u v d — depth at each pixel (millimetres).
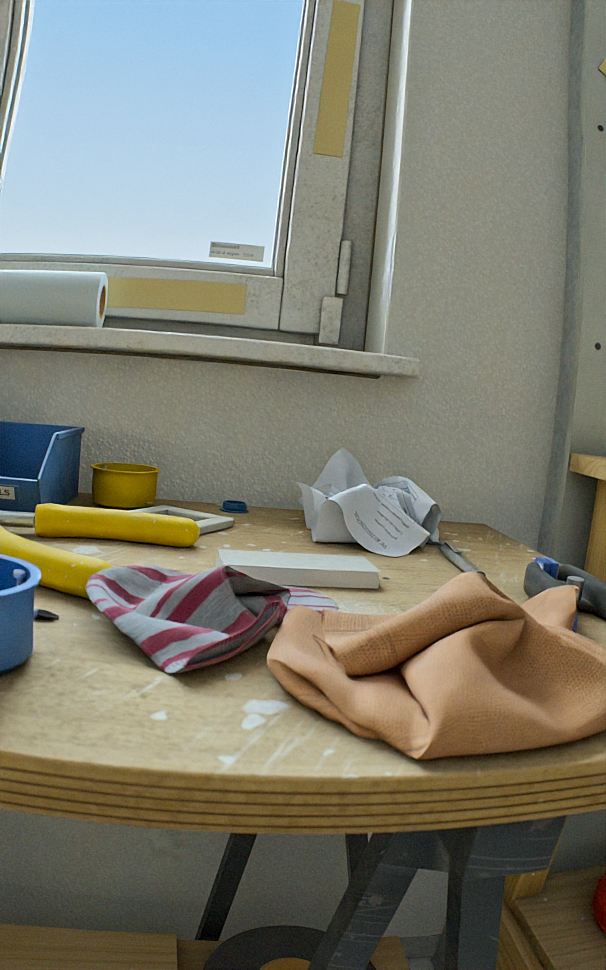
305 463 790
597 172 714
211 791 220
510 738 241
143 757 224
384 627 294
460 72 737
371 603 444
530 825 254
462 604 295
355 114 828
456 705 244
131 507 663
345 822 229
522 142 762
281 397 775
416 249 768
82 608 371
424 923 931
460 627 297
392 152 788
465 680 256
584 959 665
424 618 293
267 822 225
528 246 784
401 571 539
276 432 781
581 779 242
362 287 868
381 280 814
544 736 244
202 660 310
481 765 239
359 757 242
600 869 839
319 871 885
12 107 769
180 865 855
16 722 232
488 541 701
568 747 254
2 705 242
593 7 680
